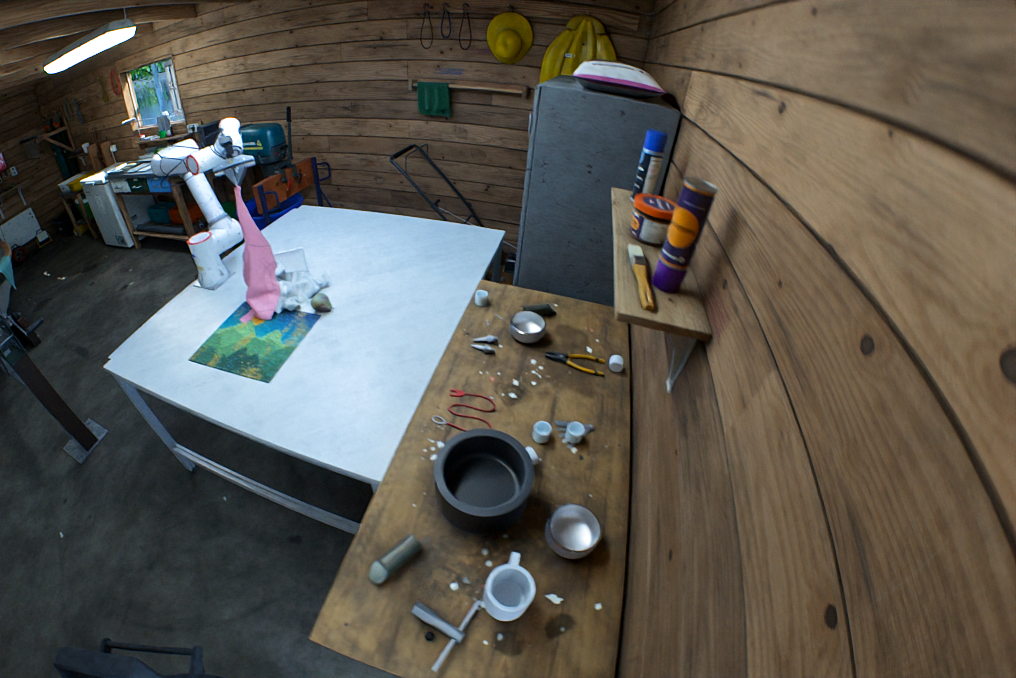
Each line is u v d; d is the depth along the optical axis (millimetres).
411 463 861
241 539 1456
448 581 677
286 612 1271
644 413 911
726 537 404
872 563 185
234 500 1583
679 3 1076
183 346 1237
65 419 1437
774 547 308
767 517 335
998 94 102
